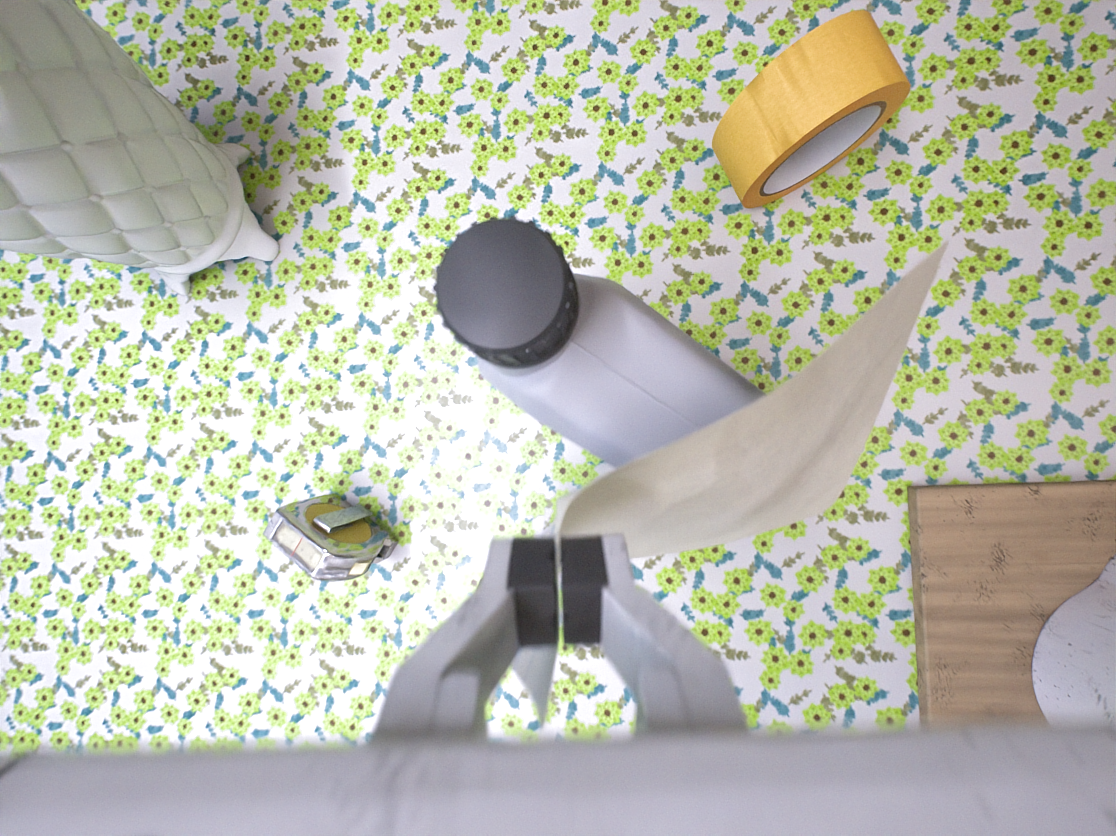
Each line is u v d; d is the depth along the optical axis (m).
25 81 0.216
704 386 0.156
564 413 0.150
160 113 0.297
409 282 0.398
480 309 0.120
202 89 0.422
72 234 0.278
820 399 0.142
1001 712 0.330
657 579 0.372
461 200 0.392
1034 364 0.340
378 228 0.401
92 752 0.052
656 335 0.149
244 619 0.416
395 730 0.059
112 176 0.270
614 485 0.120
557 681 0.382
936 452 0.348
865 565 0.354
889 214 0.352
